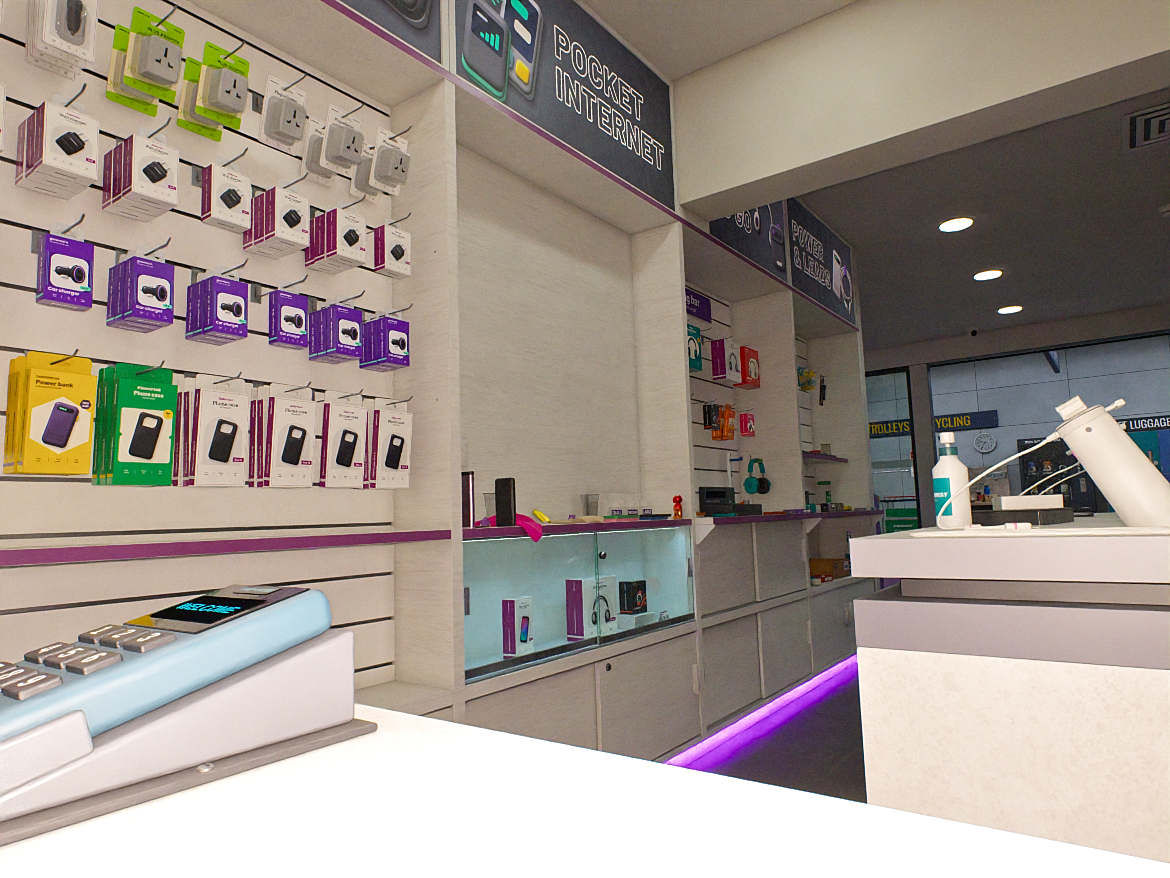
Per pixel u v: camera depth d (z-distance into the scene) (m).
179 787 0.261
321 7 1.652
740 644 3.113
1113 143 3.664
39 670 0.279
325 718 0.319
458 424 1.861
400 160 1.863
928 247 5.051
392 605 1.919
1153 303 6.706
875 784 0.768
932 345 7.838
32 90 1.364
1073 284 6.031
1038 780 0.684
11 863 0.211
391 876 0.195
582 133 2.444
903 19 2.469
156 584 1.462
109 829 0.232
